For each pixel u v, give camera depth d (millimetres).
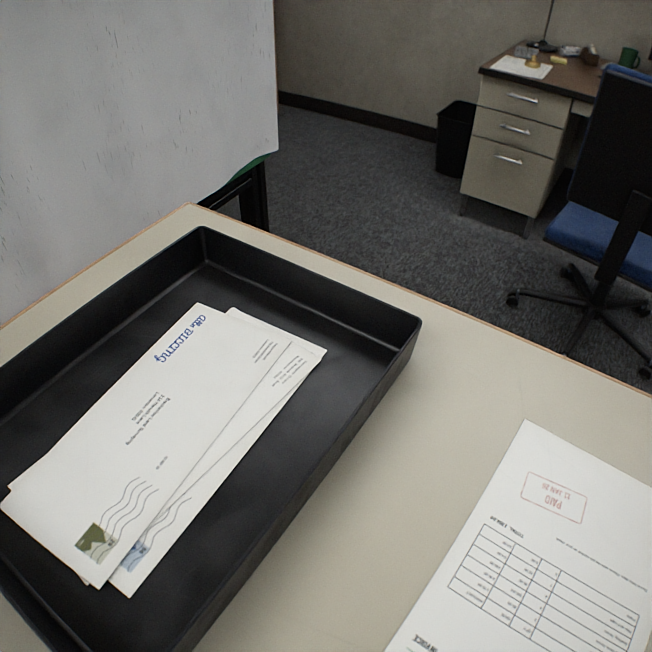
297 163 2731
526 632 258
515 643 254
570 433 359
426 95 2788
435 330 440
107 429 352
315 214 2340
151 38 600
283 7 2928
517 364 410
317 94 3216
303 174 2635
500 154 1995
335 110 3213
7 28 435
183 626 261
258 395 379
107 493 315
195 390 380
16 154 516
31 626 219
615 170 1181
